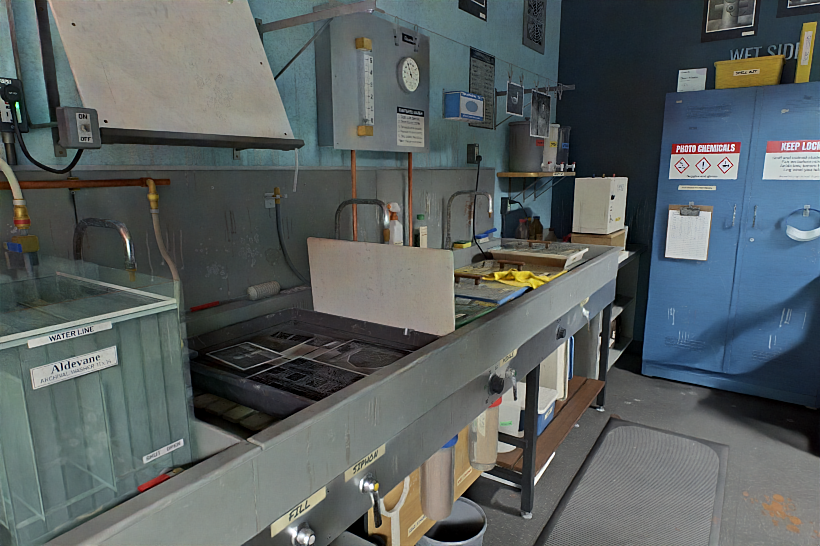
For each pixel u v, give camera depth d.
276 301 1.656
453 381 1.314
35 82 1.123
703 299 3.067
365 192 2.075
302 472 0.884
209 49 1.312
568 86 2.733
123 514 0.615
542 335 1.854
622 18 3.464
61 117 0.957
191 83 1.238
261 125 1.376
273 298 1.648
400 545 1.508
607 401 3.002
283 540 0.865
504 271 2.195
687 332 3.145
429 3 2.321
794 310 2.829
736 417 2.803
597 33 3.565
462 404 1.374
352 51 1.813
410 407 1.154
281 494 0.848
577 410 2.497
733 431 2.654
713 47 3.212
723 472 2.290
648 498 2.112
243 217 1.599
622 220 3.030
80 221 1.139
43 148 1.148
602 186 2.746
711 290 3.036
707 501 2.091
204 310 1.508
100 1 1.114
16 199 0.945
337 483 0.969
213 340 1.420
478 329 1.342
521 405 2.262
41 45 1.121
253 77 1.404
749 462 2.374
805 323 2.811
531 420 1.912
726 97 2.838
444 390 1.279
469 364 1.380
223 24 1.374
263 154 1.650
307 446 0.887
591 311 2.394
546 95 2.481
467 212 2.812
